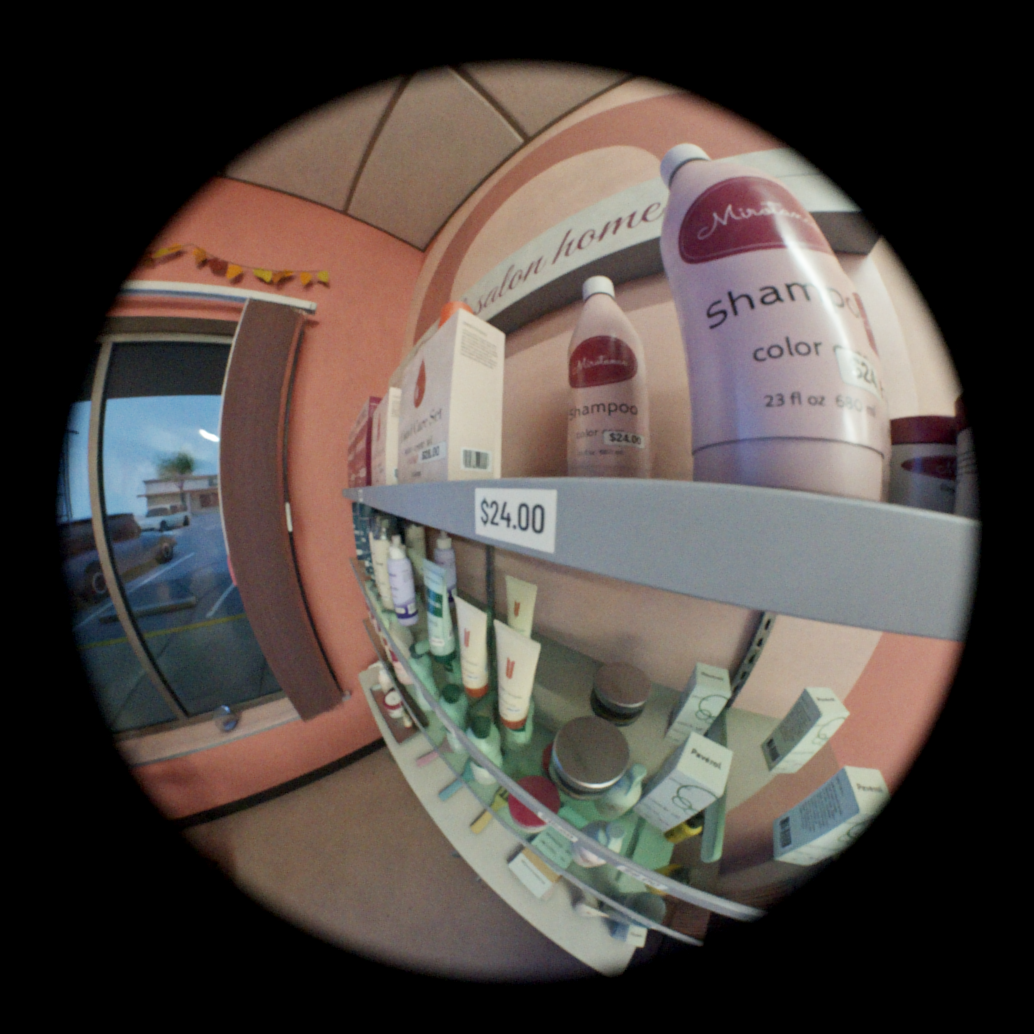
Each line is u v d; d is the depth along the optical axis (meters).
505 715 0.172
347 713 0.706
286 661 0.458
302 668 0.508
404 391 0.217
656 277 0.161
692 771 0.061
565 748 0.124
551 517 0.065
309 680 0.526
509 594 0.287
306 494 0.610
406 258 0.623
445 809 0.277
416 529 0.495
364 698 0.790
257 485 0.401
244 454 0.355
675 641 0.215
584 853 0.095
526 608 0.268
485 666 0.213
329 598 0.699
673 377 0.188
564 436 0.297
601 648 0.287
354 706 0.741
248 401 0.330
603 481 0.053
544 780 0.217
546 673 0.367
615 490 0.051
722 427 0.050
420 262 0.683
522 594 0.272
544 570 0.347
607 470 0.152
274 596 0.460
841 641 0.076
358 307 0.572
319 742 0.557
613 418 0.144
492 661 0.474
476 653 0.204
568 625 0.325
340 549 0.734
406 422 0.212
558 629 0.339
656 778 0.089
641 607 0.245
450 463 0.153
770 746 0.077
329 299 0.470
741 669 0.150
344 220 0.322
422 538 0.512
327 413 0.619
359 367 0.668
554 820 0.083
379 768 0.683
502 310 0.273
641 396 0.142
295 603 0.516
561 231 0.172
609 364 0.137
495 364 0.169
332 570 0.710
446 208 0.425
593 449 0.155
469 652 0.208
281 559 0.490
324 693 0.572
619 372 0.137
